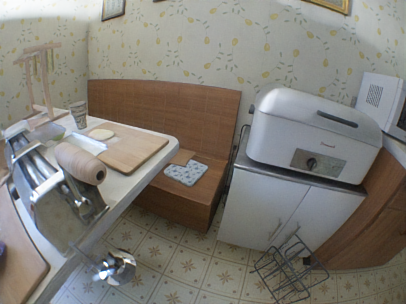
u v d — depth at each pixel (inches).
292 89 19.62
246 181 23.50
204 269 29.73
